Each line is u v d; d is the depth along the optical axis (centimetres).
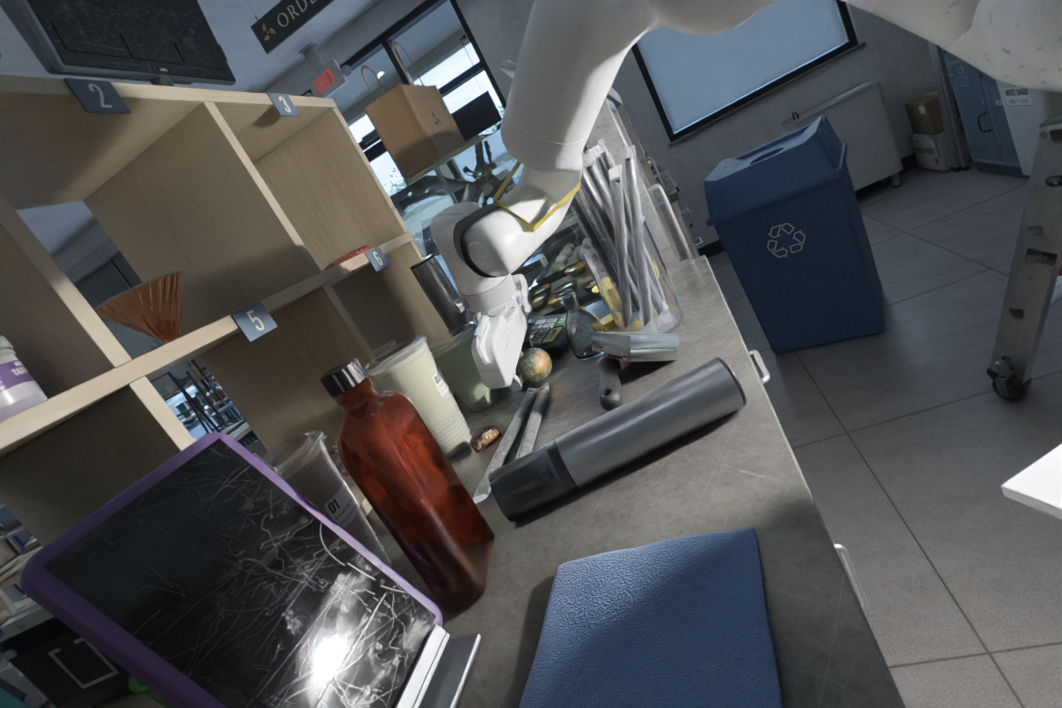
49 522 60.0
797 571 31.3
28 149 60.1
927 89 365.1
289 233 76.5
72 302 47.6
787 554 32.6
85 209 497.8
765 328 238.4
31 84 51.5
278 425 90.9
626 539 40.9
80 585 28.0
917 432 161.8
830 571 30.2
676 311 80.5
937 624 112.5
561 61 42.5
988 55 29.2
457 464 69.7
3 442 39.7
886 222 319.4
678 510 40.9
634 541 40.3
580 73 43.1
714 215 223.4
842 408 188.5
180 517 33.2
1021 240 133.1
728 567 33.0
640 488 45.8
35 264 46.1
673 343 64.5
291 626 33.2
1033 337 143.6
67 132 61.0
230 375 88.7
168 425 51.0
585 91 44.6
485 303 71.9
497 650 37.3
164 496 33.3
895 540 134.0
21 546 530.7
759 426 45.3
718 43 386.1
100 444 53.2
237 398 90.4
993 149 294.3
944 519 132.6
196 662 29.0
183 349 55.2
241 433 312.6
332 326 80.9
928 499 139.7
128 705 52.2
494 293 71.4
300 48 418.1
